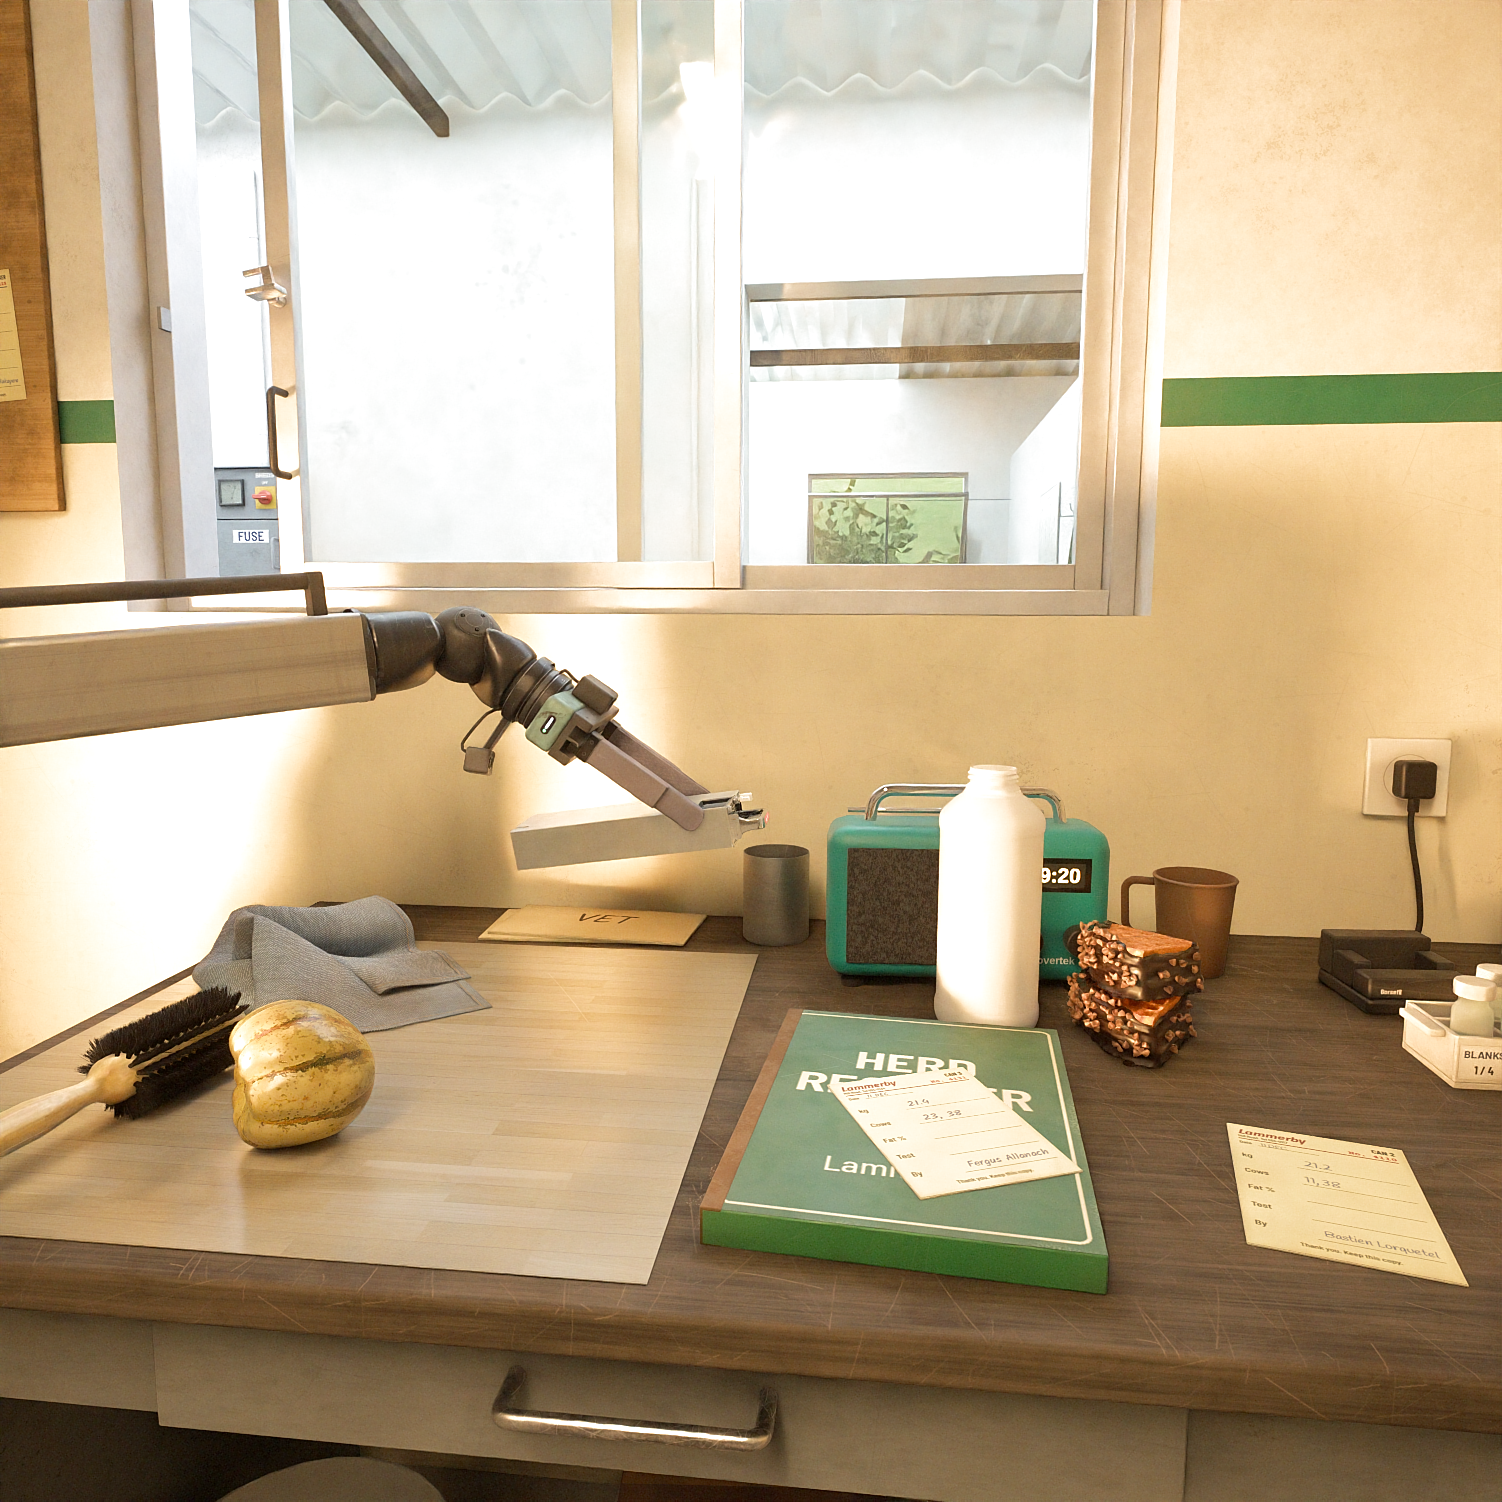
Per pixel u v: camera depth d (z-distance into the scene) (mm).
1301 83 1047
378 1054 816
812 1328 506
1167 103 1092
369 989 939
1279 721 1119
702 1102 737
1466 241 1047
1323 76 1044
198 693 810
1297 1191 625
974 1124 661
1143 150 1134
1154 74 1124
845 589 1263
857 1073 737
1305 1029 878
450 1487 1308
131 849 1289
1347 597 1098
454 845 1241
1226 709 1124
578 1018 892
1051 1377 494
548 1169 647
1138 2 1118
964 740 1159
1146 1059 801
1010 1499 548
